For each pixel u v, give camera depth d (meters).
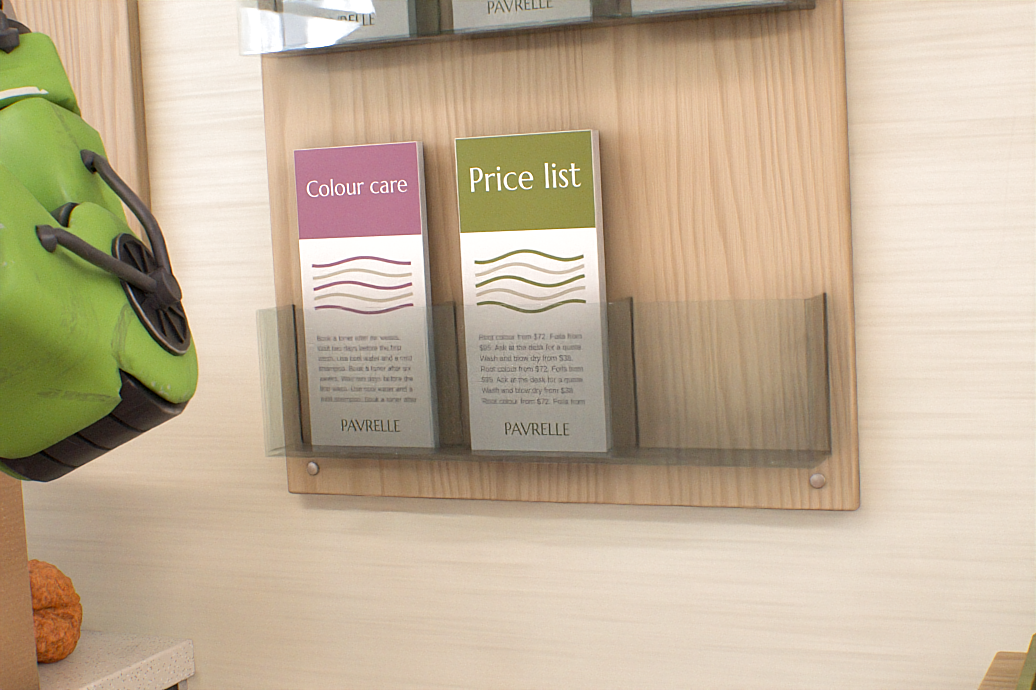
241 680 1.278
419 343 1.147
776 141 1.047
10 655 1.140
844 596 1.075
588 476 1.125
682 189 1.076
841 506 1.055
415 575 1.204
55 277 0.594
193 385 0.676
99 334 0.612
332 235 1.166
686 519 1.114
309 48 1.165
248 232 1.232
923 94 1.020
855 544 1.068
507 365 1.115
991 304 1.017
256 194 1.226
